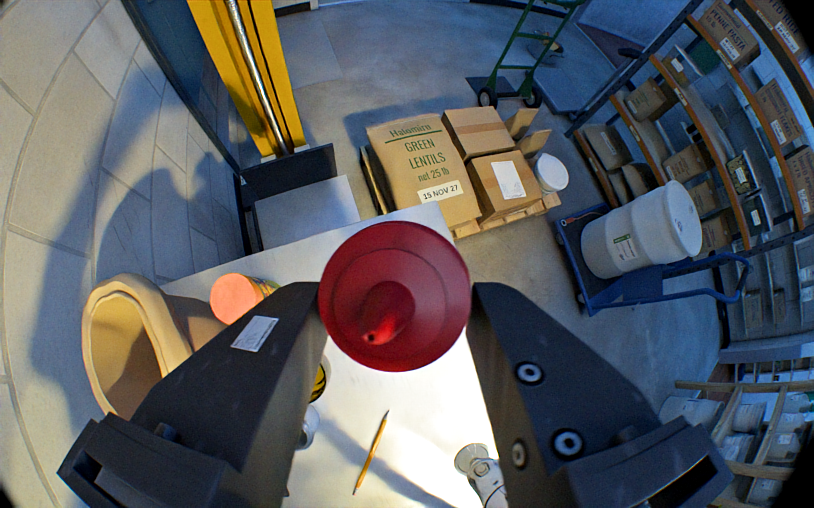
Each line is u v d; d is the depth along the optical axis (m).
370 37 1.821
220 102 1.526
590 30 2.553
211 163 1.021
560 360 0.060
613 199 1.536
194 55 1.121
